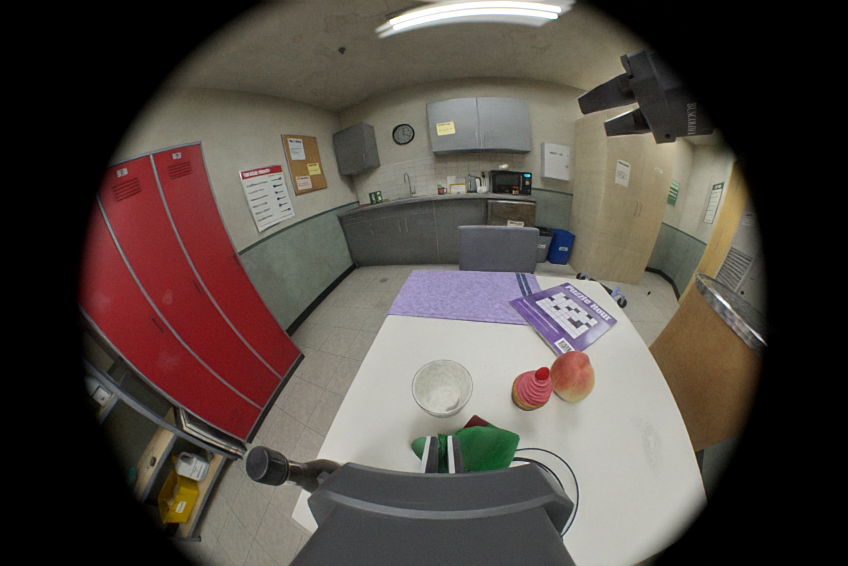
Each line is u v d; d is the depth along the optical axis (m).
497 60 0.596
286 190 1.235
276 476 0.056
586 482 0.100
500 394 0.251
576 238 1.731
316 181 1.581
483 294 0.463
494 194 1.543
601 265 1.491
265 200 1.047
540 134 1.249
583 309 0.349
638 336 0.241
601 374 0.218
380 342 0.381
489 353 0.320
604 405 0.174
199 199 0.355
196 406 0.367
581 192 1.390
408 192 2.227
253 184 0.875
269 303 1.292
